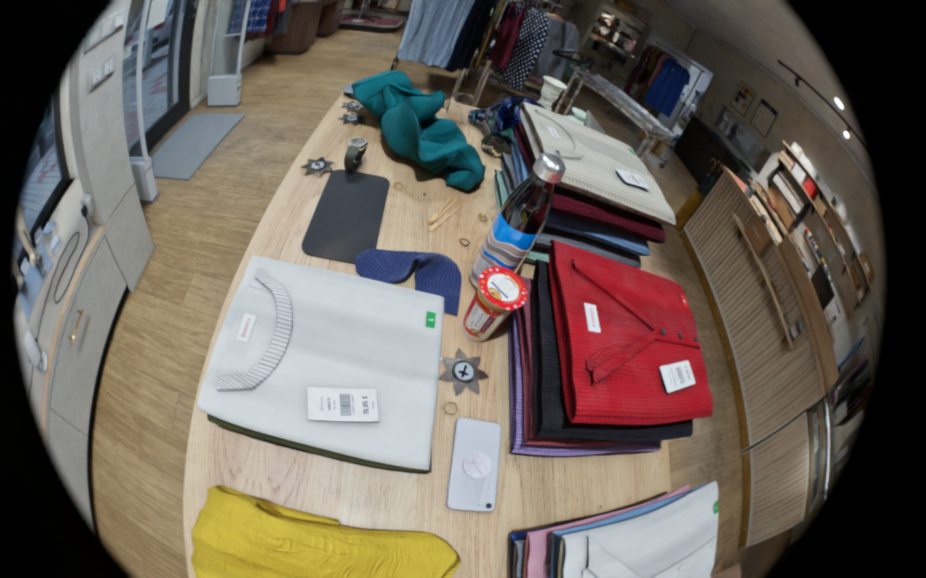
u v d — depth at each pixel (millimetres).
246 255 529
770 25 986
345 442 346
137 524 488
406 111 672
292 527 252
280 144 2036
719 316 2231
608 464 476
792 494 712
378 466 369
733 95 3539
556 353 426
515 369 510
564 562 246
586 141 635
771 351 1539
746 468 1383
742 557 846
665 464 493
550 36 2083
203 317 1227
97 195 685
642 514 308
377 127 865
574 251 493
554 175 441
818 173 1894
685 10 3319
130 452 704
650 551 243
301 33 2912
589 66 2035
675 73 3173
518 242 519
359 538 294
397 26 4372
